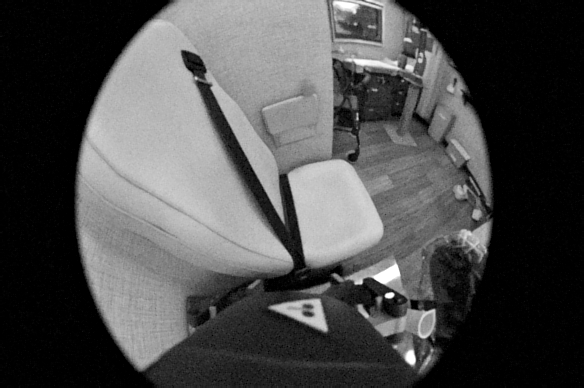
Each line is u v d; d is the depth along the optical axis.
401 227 0.826
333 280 0.120
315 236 0.544
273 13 0.205
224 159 0.274
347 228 0.525
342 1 0.574
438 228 0.667
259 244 0.260
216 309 0.071
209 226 0.156
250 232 0.253
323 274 0.858
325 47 0.315
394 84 1.076
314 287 0.241
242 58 0.320
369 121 1.577
